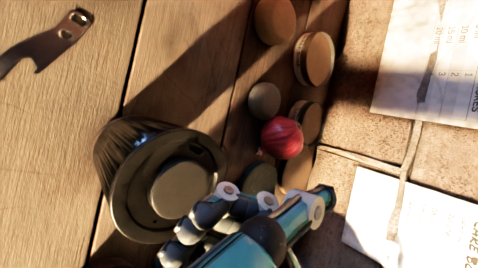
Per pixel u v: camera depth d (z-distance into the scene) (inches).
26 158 7.72
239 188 14.89
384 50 18.73
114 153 6.38
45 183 8.17
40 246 8.35
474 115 14.49
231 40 12.90
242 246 2.20
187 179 6.53
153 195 5.89
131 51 9.45
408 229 15.91
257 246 2.24
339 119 20.76
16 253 7.92
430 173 15.81
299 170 19.38
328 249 19.67
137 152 5.71
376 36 19.63
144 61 9.86
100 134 8.36
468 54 15.12
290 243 2.60
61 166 8.41
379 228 17.10
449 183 15.06
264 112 14.08
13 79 7.22
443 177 15.31
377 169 18.02
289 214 2.83
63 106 8.19
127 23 9.18
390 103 17.84
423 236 15.31
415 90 16.84
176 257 3.09
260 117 14.29
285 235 2.56
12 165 7.51
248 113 14.76
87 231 9.34
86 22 8.23
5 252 7.72
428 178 15.84
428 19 16.96
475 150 14.47
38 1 7.34
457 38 15.64
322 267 19.78
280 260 2.42
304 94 18.98
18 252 7.95
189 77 11.45
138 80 9.81
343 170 19.81
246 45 13.75
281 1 13.14
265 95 13.89
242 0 13.00
